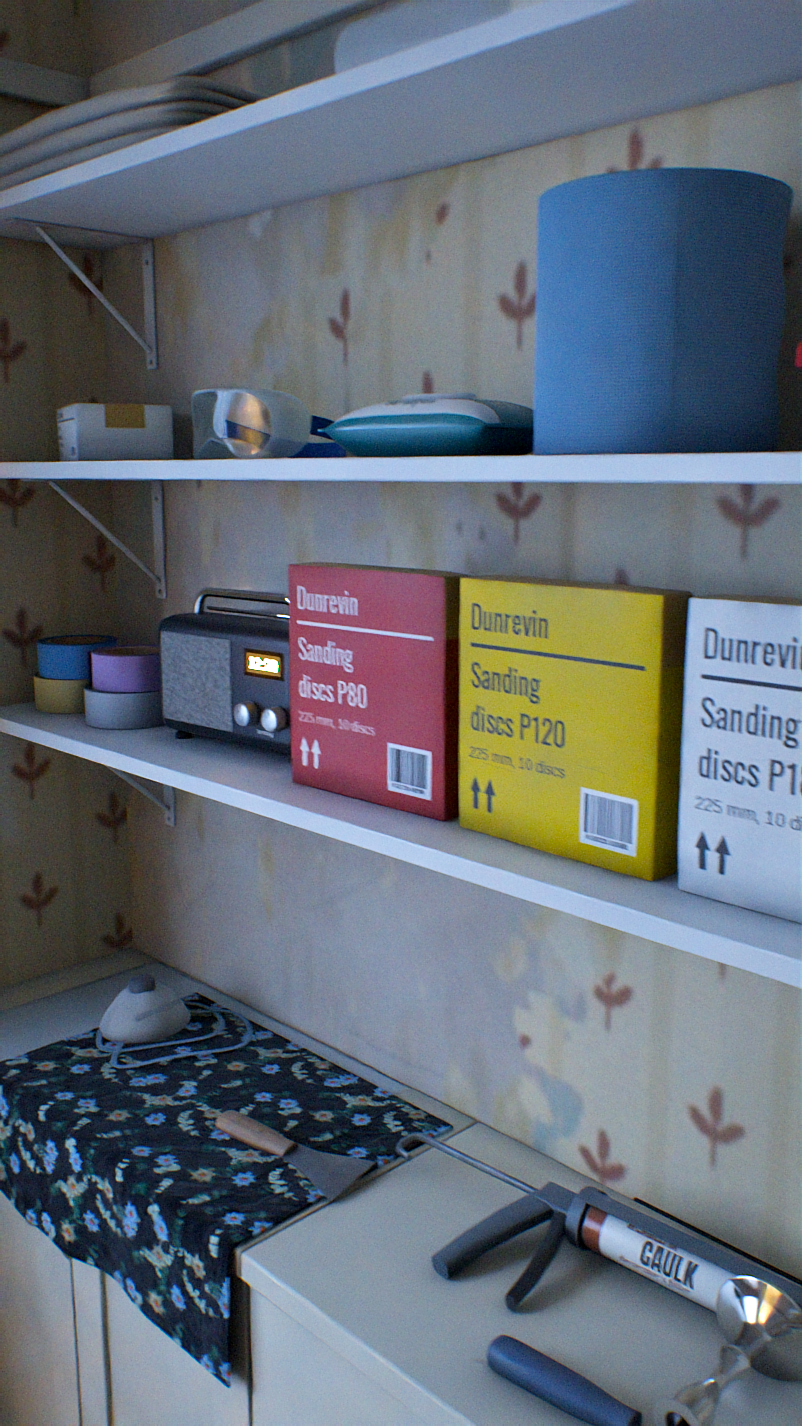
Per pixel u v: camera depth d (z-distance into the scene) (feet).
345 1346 3.534
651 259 2.875
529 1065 4.446
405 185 4.308
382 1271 3.789
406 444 3.674
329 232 4.618
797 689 2.852
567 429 3.060
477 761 3.634
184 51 4.985
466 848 3.524
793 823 2.906
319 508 4.870
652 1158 4.093
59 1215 4.634
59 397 5.698
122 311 5.686
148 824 6.128
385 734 3.911
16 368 5.533
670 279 2.877
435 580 3.670
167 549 5.681
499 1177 4.124
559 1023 4.313
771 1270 3.791
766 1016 3.702
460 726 3.666
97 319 5.781
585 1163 4.313
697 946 2.903
